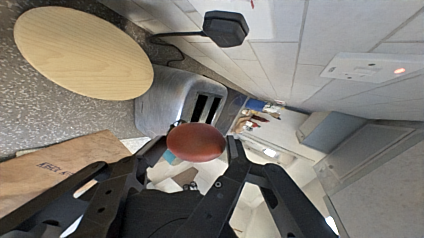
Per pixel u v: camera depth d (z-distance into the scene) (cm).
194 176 416.0
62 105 21.3
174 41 26.4
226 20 12.1
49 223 5.5
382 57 12.6
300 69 22.5
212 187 5.1
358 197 19.8
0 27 13.8
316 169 67.7
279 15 11.4
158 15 17.5
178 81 19.4
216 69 42.8
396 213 14.5
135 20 21.3
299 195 5.0
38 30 8.9
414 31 9.3
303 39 13.9
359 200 19.4
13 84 16.6
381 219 15.3
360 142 51.0
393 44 11.1
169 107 21.5
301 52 16.7
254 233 199.2
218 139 9.5
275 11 11.1
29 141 21.0
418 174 15.3
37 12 8.5
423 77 14.7
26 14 8.3
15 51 15.3
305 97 48.8
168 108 21.7
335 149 65.2
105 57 12.3
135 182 6.6
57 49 10.0
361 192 20.0
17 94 17.3
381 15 8.8
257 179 6.8
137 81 15.9
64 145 24.5
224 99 29.8
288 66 22.7
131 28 21.9
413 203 13.8
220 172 280.3
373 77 16.6
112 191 5.1
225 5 11.1
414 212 13.3
